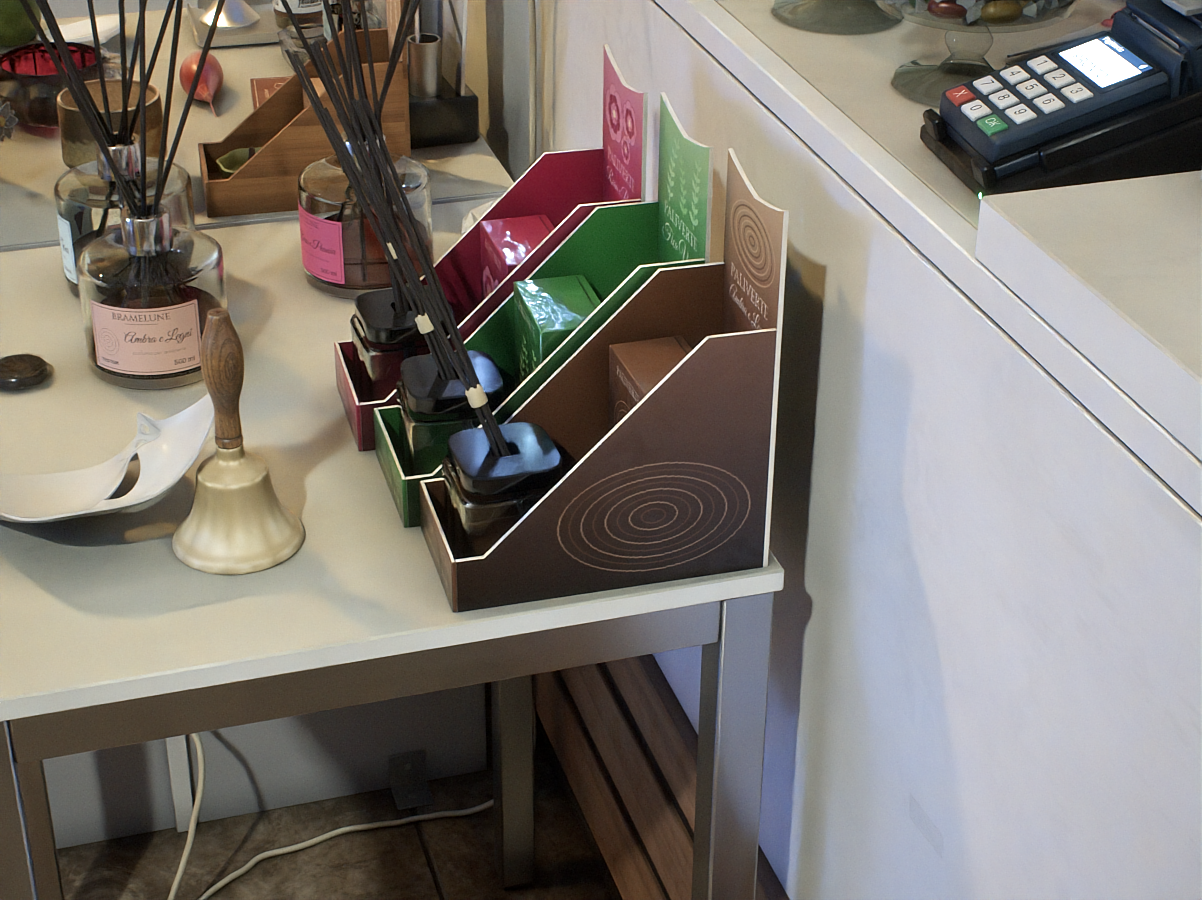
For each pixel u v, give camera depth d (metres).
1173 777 0.929
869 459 1.221
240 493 1.254
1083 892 1.031
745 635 1.292
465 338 1.372
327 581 1.255
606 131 1.423
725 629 1.285
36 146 1.871
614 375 1.262
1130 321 0.914
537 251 1.355
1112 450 0.942
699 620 1.276
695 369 1.190
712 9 1.407
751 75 1.322
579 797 2.011
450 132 1.876
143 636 1.203
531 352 1.313
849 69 1.303
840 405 1.253
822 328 1.264
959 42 1.351
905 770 1.234
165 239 1.450
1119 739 0.973
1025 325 1.007
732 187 1.238
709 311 1.285
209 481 1.254
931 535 1.150
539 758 2.312
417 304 1.305
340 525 1.311
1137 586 0.937
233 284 1.621
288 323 1.562
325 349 1.525
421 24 1.963
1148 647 0.935
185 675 1.177
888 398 1.181
